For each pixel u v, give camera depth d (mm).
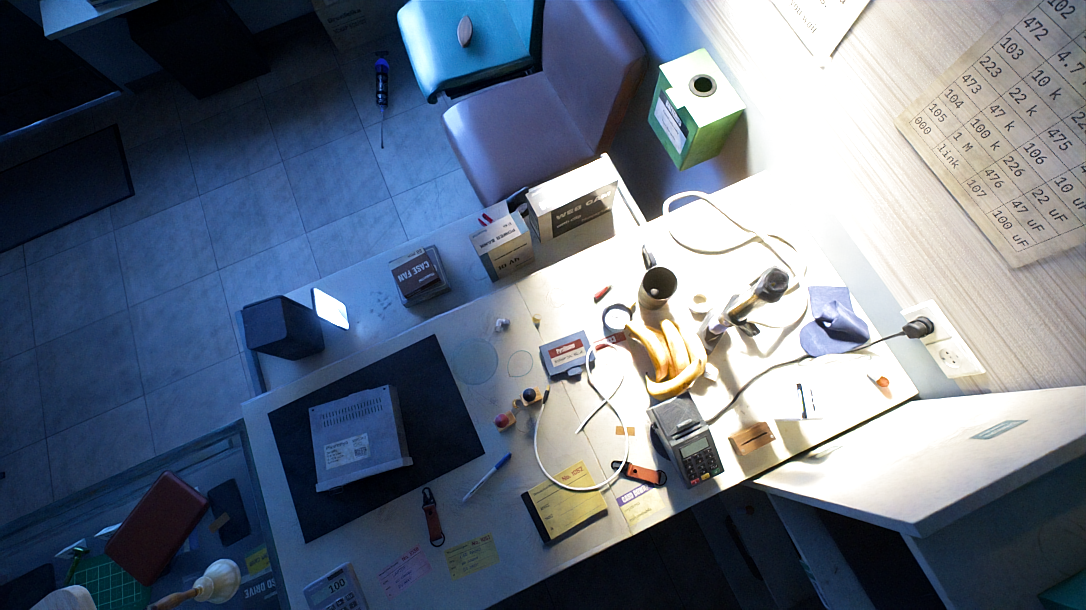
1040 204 627
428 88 1860
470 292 1195
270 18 2472
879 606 810
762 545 1201
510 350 1045
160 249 2240
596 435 984
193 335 2106
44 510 1007
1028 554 514
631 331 988
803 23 859
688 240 1098
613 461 962
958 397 863
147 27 2102
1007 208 667
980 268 744
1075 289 633
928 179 763
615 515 938
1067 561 510
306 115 2419
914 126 744
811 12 833
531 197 1085
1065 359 682
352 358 1059
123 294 2183
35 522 1005
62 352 2116
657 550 1764
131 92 2508
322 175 2311
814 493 729
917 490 580
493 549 932
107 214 2313
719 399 992
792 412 887
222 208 2287
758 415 978
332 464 940
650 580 1735
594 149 1711
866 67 782
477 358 1044
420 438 997
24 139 2471
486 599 908
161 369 2069
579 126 1742
